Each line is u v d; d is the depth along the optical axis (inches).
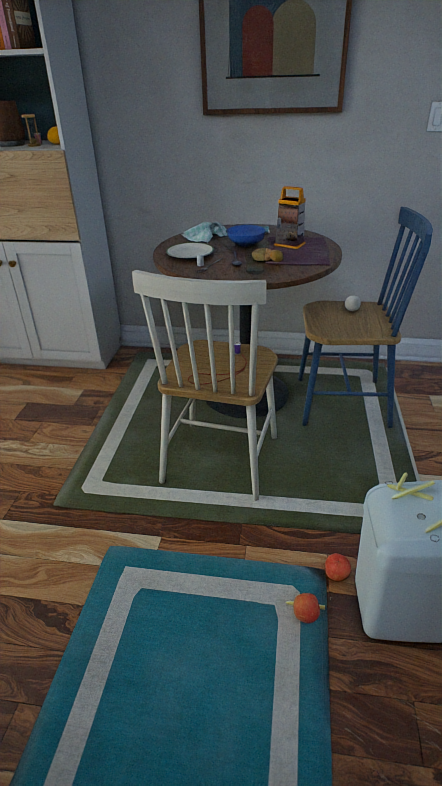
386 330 82.08
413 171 89.04
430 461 81.57
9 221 90.99
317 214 95.67
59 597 62.20
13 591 63.05
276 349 112.90
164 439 74.34
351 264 100.10
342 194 92.99
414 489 50.96
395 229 95.07
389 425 88.49
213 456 83.71
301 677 53.33
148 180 96.82
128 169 96.21
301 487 77.16
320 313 88.19
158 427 90.76
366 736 48.57
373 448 84.48
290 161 91.16
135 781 45.82
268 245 84.16
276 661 54.83
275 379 101.84
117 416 93.89
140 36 83.74
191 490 77.16
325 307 90.28
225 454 84.06
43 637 57.85
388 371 83.57
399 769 46.21
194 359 64.63
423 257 71.95
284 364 108.52
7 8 74.37
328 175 91.52
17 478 80.47
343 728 49.21
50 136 87.00
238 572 64.56
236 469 80.89
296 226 79.96
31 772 46.57
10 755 47.88
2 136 86.44
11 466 82.94
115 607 60.75
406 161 88.31
